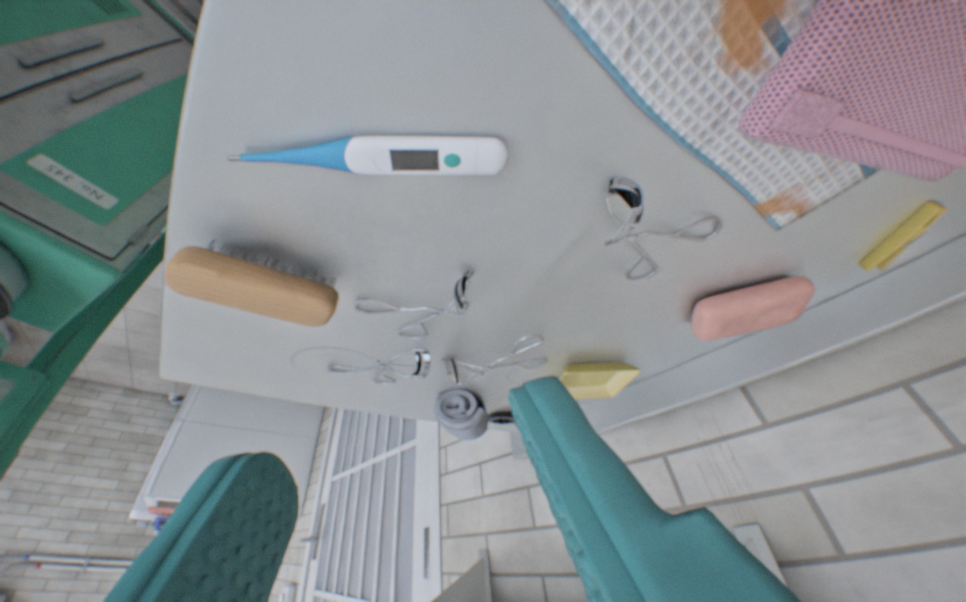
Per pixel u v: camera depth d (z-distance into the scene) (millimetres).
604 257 241
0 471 321
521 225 212
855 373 282
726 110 156
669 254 243
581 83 146
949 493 208
